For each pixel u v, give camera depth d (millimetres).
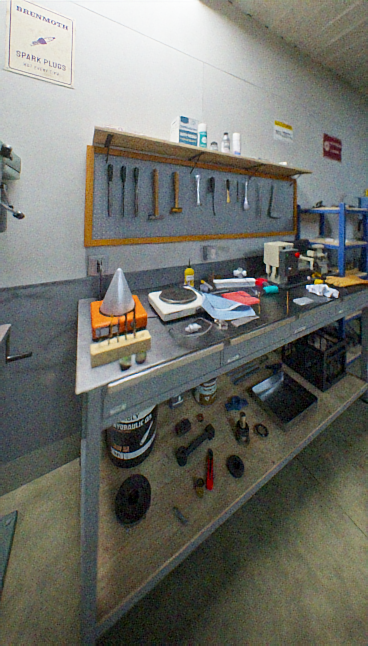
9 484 983
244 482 919
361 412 1419
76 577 759
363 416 1391
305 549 832
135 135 1069
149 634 659
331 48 2121
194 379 766
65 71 1104
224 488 897
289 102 2059
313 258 1598
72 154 1120
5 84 983
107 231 1184
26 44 1022
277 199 1925
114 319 814
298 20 1823
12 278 992
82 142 1144
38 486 1007
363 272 1929
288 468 1097
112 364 654
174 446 1055
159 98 1372
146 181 1325
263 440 1091
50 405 1065
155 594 728
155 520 800
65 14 1107
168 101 1404
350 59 2280
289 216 2012
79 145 1137
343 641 654
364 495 997
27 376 1019
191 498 864
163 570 701
